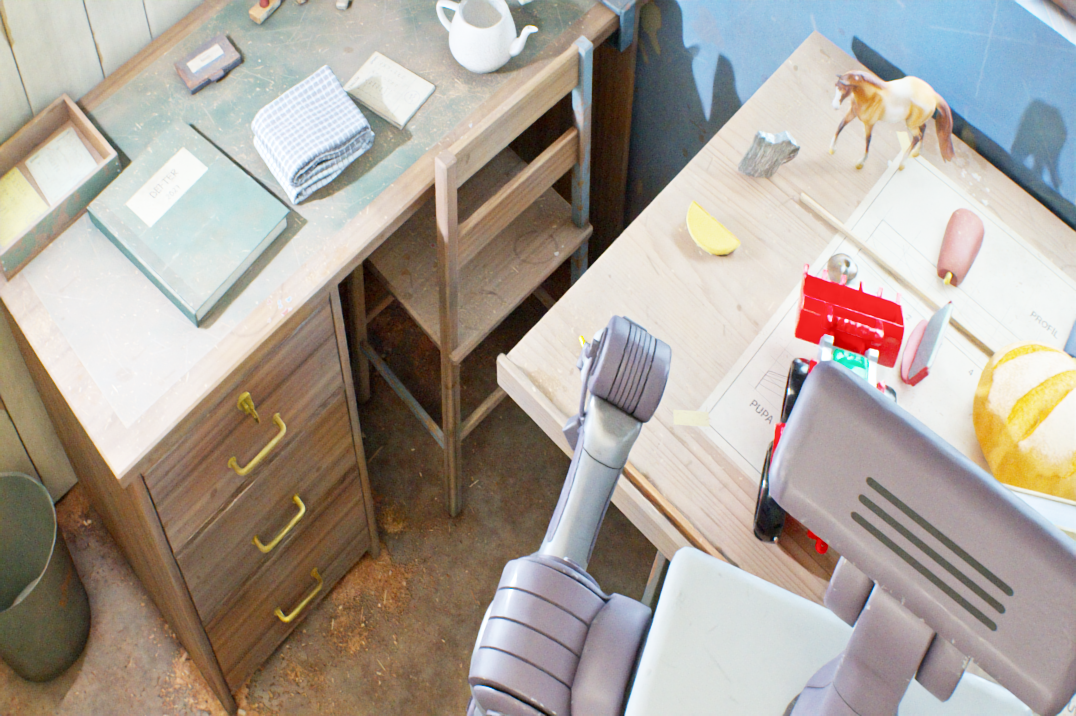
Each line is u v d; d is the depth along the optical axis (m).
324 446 1.989
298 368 1.818
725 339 1.473
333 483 2.072
